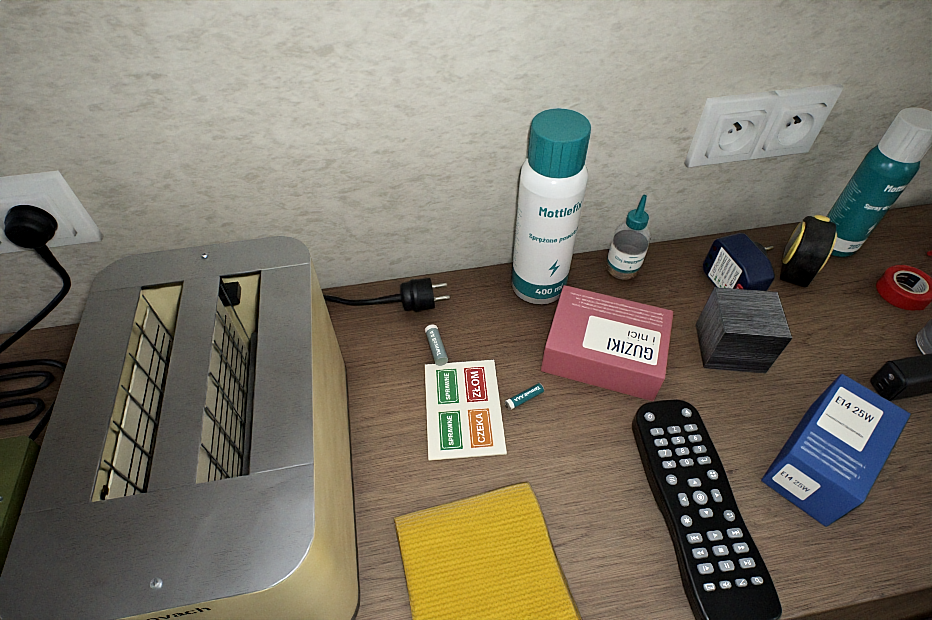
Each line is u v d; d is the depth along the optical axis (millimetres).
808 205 757
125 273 449
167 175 546
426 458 544
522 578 470
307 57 484
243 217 601
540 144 506
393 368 609
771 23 541
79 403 375
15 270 599
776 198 734
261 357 397
